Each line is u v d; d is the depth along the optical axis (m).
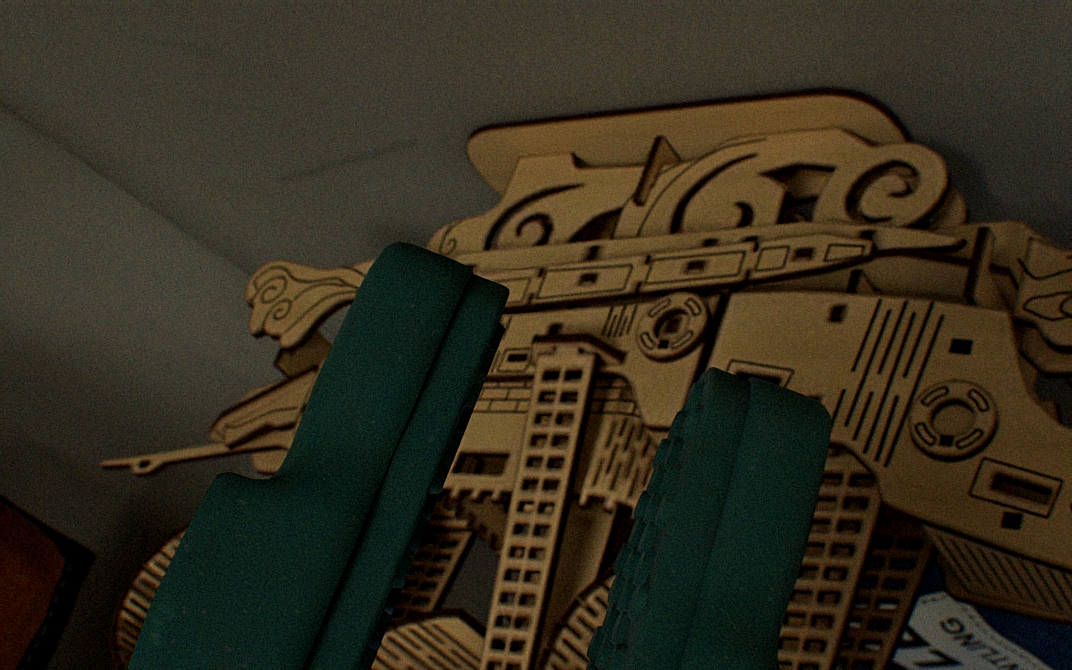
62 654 0.484
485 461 0.377
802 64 0.368
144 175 0.510
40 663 0.435
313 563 0.112
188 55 0.445
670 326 0.348
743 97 0.383
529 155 0.429
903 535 0.329
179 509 0.517
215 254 0.542
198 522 0.112
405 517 0.117
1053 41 0.334
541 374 0.353
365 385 0.122
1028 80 0.347
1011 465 0.293
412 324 0.126
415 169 0.458
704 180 0.392
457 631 0.337
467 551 0.404
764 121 0.385
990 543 0.286
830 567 0.305
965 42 0.344
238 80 0.448
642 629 0.116
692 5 0.363
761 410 0.129
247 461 0.535
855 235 0.340
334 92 0.438
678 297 0.348
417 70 0.418
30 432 0.491
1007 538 0.285
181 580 0.109
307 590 0.111
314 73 0.433
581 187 0.411
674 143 0.404
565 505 0.337
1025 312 0.320
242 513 0.113
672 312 0.348
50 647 0.438
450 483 0.364
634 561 0.131
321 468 0.117
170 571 0.110
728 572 0.120
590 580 0.347
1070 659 0.537
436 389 0.124
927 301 0.318
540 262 0.385
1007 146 0.367
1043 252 0.326
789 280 0.344
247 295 0.432
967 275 0.318
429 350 0.125
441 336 0.126
